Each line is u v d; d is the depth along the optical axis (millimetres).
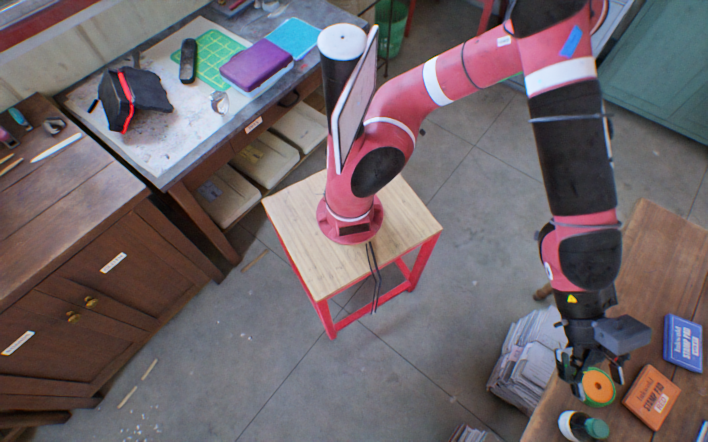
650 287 905
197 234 1813
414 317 1615
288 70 1289
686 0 1601
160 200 1808
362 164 795
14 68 1107
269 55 1246
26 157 1052
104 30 1244
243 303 1645
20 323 965
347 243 1063
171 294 1440
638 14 1743
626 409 775
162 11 1362
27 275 879
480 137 2118
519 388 1206
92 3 1147
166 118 1177
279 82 1260
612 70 1987
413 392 1470
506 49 691
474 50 725
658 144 2093
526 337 1338
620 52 1902
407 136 803
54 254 905
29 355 1047
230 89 1243
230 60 1230
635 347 590
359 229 1056
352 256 1053
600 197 500
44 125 1079
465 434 1273
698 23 1629
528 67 523
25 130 1102
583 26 483
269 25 1414
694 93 1822
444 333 1582
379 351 1546
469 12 2703
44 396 1178
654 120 2029
